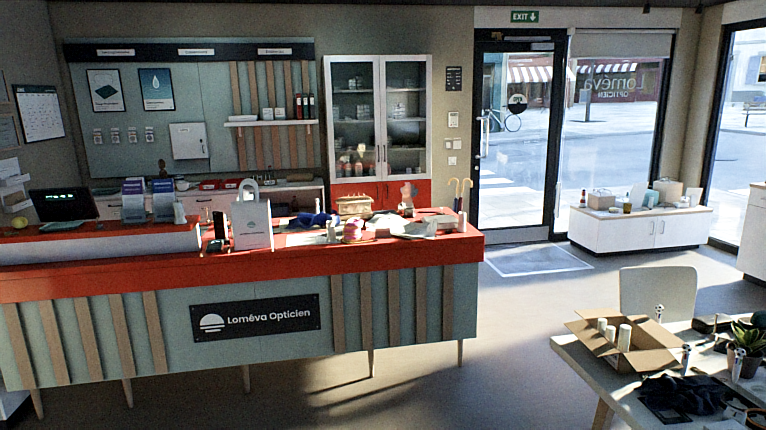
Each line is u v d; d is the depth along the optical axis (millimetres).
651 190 4949
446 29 4376
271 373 2841
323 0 3987
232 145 4277
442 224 2669
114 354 2378
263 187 4049
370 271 2491
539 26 4526
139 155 4157
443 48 4416
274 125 4275
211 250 2372
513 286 4027
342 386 2699
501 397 2570
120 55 3903
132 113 4060
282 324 2495
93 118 4015
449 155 4696
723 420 1250
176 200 2240
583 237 4806
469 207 4929
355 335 2596
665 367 1451
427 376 2776
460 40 4425
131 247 2338
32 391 2419
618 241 4603
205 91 4120
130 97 4025
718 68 4704
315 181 4277
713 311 3499
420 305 2599
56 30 3821
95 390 2714
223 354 2484
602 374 1532
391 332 2609
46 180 3590
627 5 4557
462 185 4471
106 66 3933
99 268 2235
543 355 2968
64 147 3890
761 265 3821
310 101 4081
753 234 3872
